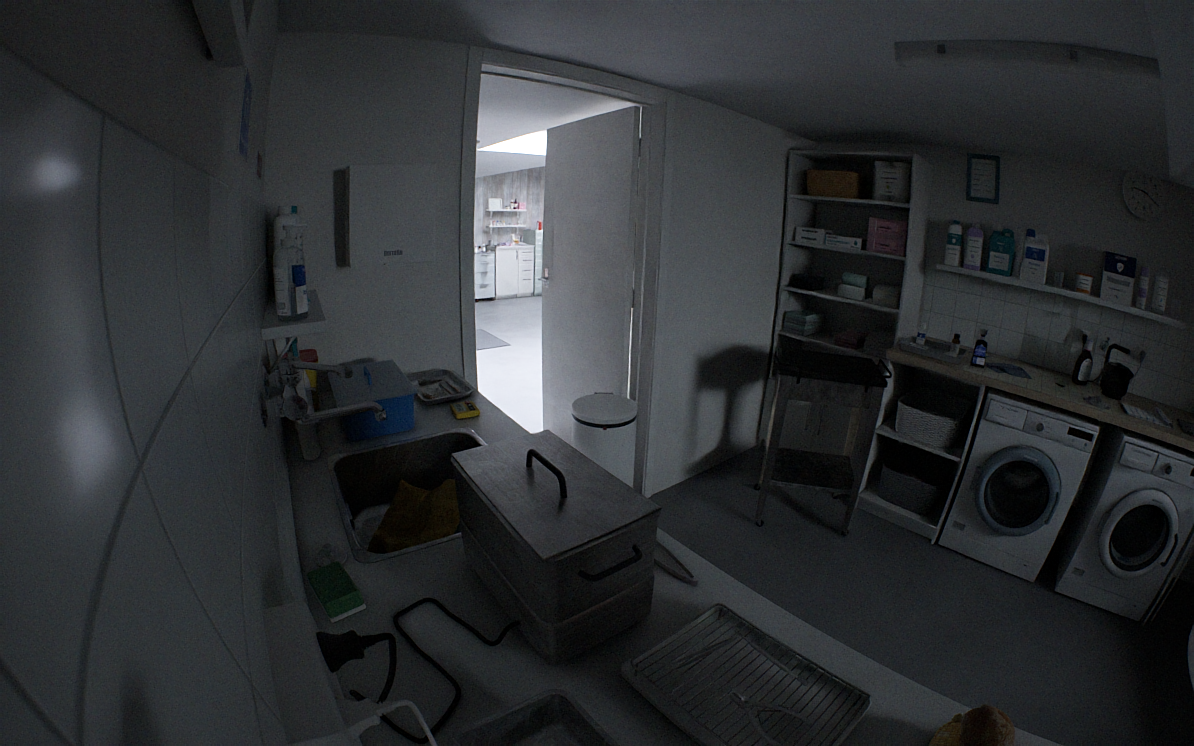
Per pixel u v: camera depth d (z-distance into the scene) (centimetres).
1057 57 68.0
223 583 19.1
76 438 7.2
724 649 54.3
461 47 134.3
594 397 223.5
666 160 201.8
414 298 147.2
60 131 5.6
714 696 46.5
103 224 10.1
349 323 134.3
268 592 30.6
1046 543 142.9
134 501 10.7
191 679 9.4
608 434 204.4
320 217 120.9
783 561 193.1
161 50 14.2
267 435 63.0
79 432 7.5
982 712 29.4
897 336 223.7
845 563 187.9
